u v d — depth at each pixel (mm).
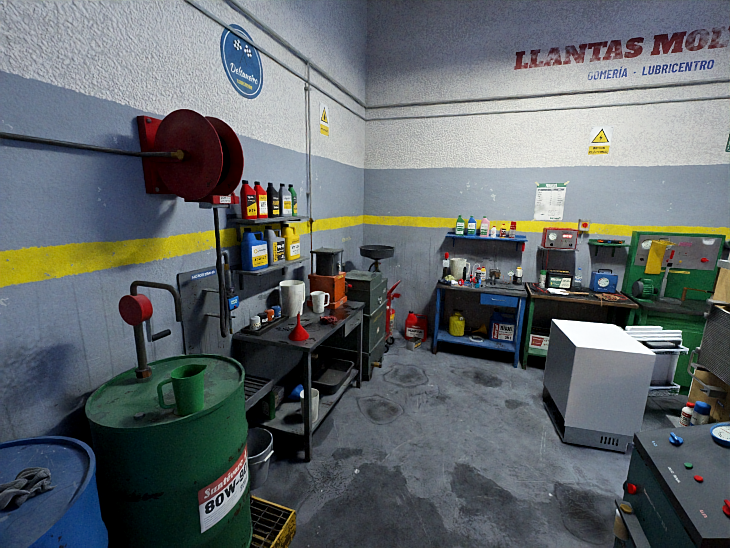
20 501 927
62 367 1452
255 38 2377
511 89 3875
